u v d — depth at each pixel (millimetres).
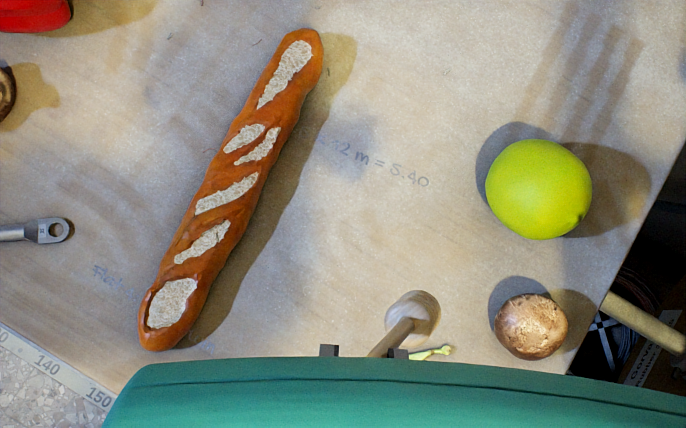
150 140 587
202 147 589
